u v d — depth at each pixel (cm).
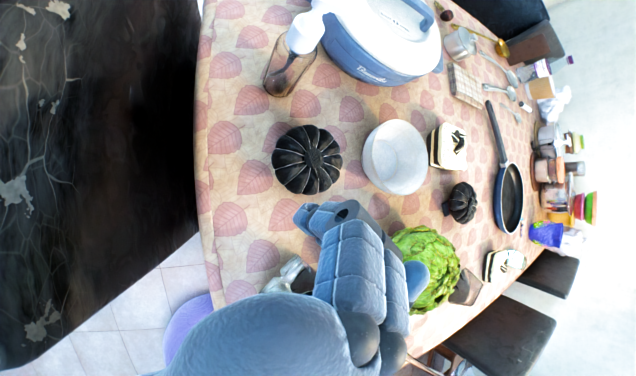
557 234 49.8
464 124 40.9
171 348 64.3
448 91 38.7
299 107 26.3
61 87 6.8
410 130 28.2
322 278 6.3
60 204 7.4
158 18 15.1
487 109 43.3
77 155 8.7
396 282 7.2
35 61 5.0
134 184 15.5
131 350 69.8
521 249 58.4
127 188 14.4
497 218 45.3
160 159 21.0
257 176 24.5
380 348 5.4
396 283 7.1
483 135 44.5
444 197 37.6
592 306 58.3
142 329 73.3
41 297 5.4
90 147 9.8
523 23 58.0
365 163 26.5
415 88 34.6
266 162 24.8
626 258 47.3
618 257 50.5
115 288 11.3
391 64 22.6
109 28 9.2
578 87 61.4
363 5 19.8
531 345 38.3
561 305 73.1
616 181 51.9
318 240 12.0
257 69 24.1
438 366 151.7
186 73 26.5
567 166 65.3
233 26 22.5
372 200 30.8
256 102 24.2
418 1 20.3
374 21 20.3
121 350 67.6
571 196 60.1
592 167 61.7
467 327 51.3
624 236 48.8
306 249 26.9
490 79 48.3
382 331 5.9
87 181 9.6
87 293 8.5
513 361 35.1
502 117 50.4
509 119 52.9
